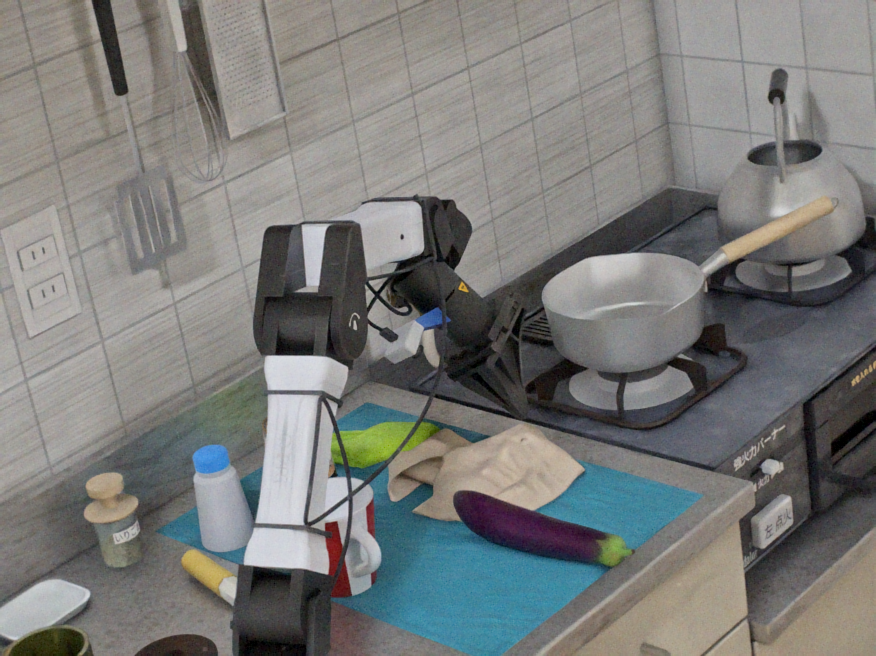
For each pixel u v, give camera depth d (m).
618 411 2.141
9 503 2.006
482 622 1.820
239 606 1.670
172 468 2.154
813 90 2.558
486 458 2.068
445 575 1.912
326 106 2.257
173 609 1.938
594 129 2.639
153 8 2.042
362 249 1.741
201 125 2.121
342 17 2.251
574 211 2.637
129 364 2.104
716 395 2.183
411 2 2.331
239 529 2.025
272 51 2.104
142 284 2.098
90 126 2.008
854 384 2.210
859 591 2.248
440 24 2.376
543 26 2.522
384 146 2.340
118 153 2.042
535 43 2.516
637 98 2.699
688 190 2.754
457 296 1.984
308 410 1.694
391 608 1.871
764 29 2.573
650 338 2.132
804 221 2.238
